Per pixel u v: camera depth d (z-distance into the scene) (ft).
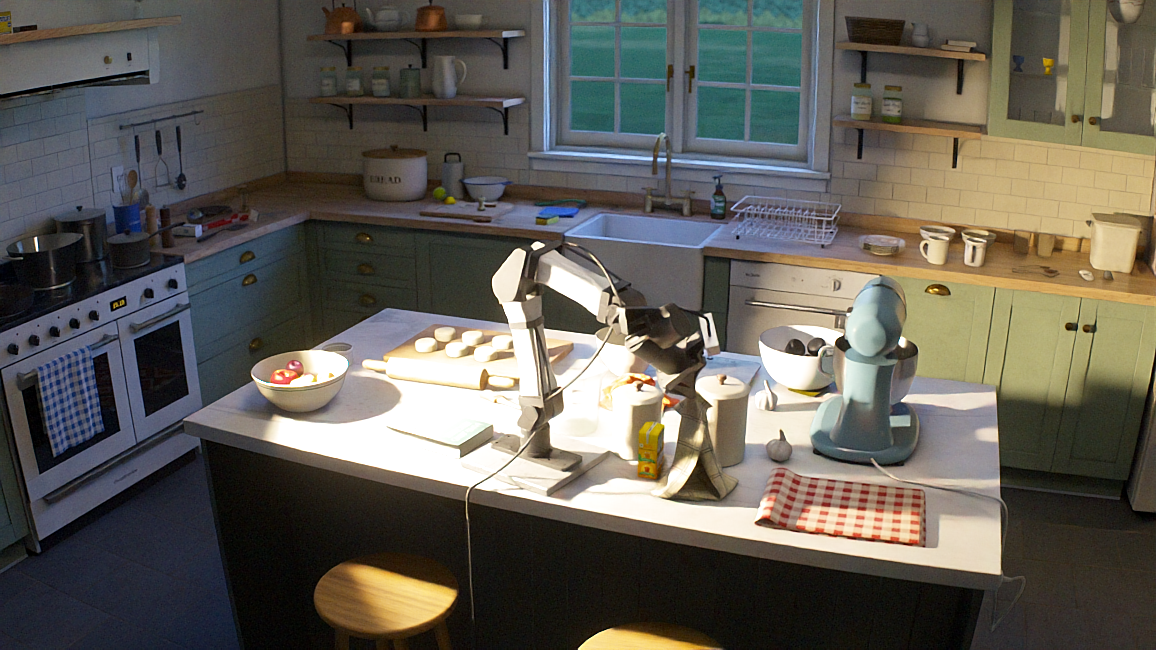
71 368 10.363
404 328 9.527
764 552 5.788
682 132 14.613
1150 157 11.896
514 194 15.697
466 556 7.978
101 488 11.222
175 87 14.329
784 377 7.838
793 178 13.980
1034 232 12.848
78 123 12.520
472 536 7.890
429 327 9.335
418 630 6.372
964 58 11.889
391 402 7.785
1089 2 10.802
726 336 13.134
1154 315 10.783
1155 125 10.900
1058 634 9.093
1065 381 11.467
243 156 16.102
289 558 8.691
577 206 14.846
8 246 10.943
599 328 13.760
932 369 12.143
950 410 7.555
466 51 15.362
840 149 13.616
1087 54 11.004
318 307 15.489
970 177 13.011
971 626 5.510
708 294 12.991
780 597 6.998
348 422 7.402
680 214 14.515
